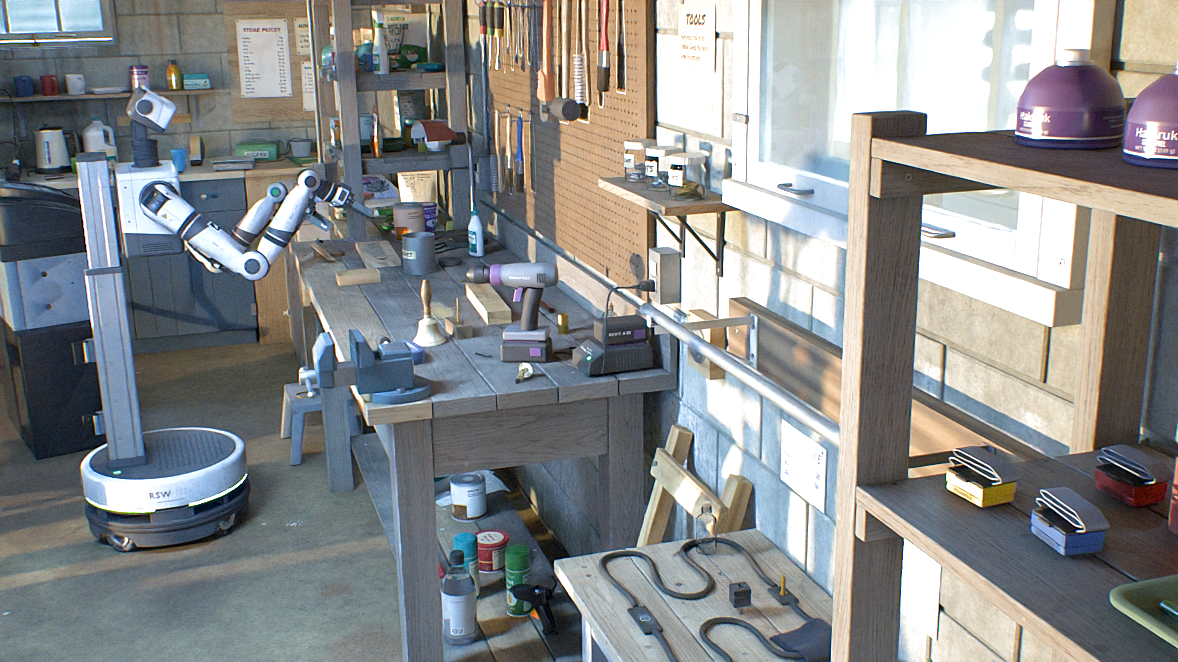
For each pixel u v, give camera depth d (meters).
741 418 2.496
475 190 4.658
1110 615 1.015
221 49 6.493
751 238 2.370
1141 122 0.965
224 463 4.062
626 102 2.884
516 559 3.151
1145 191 0.861
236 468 4.114
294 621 3.562
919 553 1.895
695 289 2.662
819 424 1.665
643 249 2.873
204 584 3.796
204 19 6.429
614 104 2.966
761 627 2.083
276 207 6.210
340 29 4.350
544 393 2.713
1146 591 1.026
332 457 4.435
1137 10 1.359
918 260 1.242
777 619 2.108
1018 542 1.149
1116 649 0.963
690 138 2.609
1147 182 0.898
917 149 1.114
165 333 6.198
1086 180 0.912
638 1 2.744
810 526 2.249
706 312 2.601
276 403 5.454
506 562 3.171
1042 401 1.581
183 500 3.960
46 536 4.155
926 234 1.685
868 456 1.283
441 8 4.914
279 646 3.427
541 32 3.501
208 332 6.321
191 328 6.231
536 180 3.709
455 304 3.440
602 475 2.933
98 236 3.860
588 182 3.222
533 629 3.132
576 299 3.436
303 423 4.720
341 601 3.673
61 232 4.815
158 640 3.472
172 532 3.973
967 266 1.620
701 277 2.623
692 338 2.075
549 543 4.030
